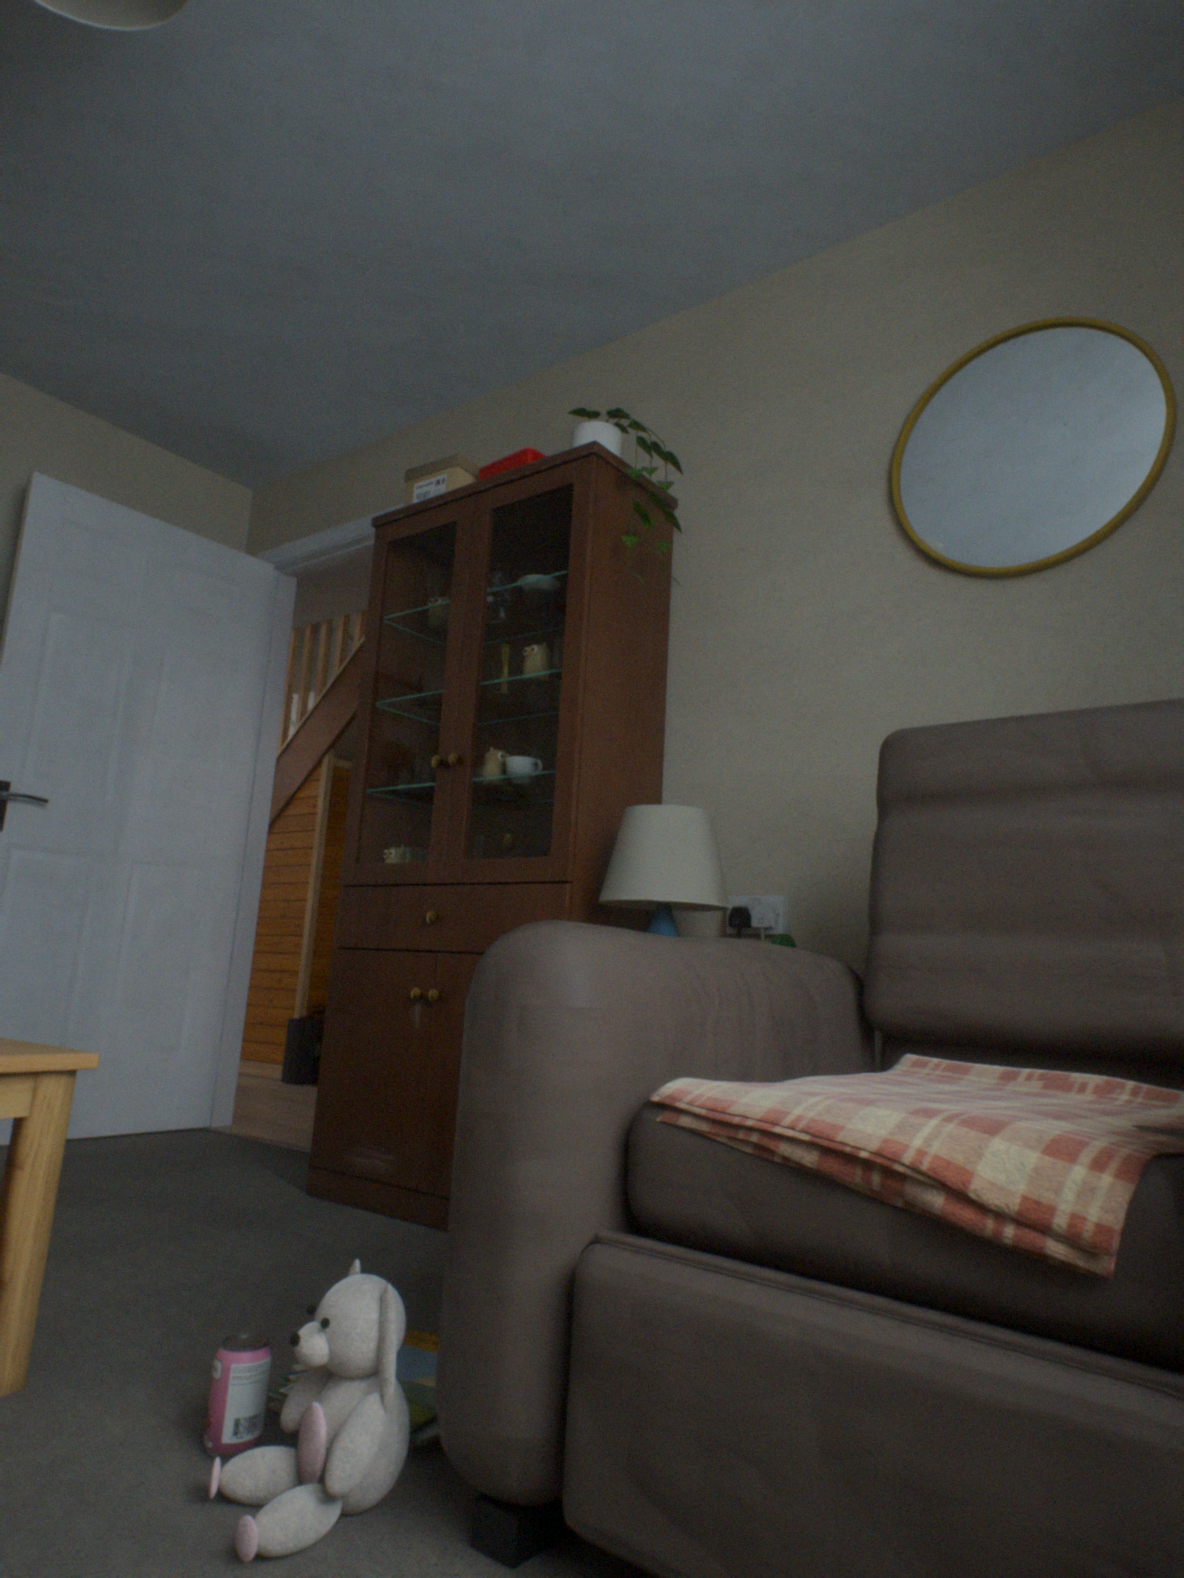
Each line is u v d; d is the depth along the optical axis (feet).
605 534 7.992
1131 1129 3.150
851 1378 2.622
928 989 4.848
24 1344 4.499
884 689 7.429
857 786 7.415
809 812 7.609
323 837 17.177
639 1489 2.916
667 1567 2.837
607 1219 3.465
